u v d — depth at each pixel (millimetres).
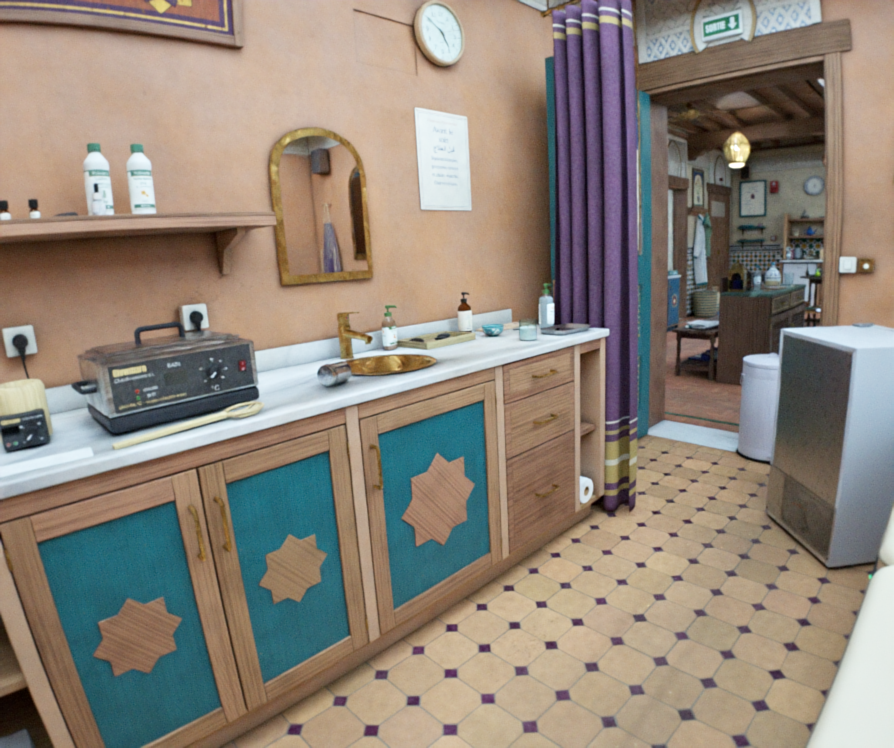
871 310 2460
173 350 1229
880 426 1746
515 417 1898
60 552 973
